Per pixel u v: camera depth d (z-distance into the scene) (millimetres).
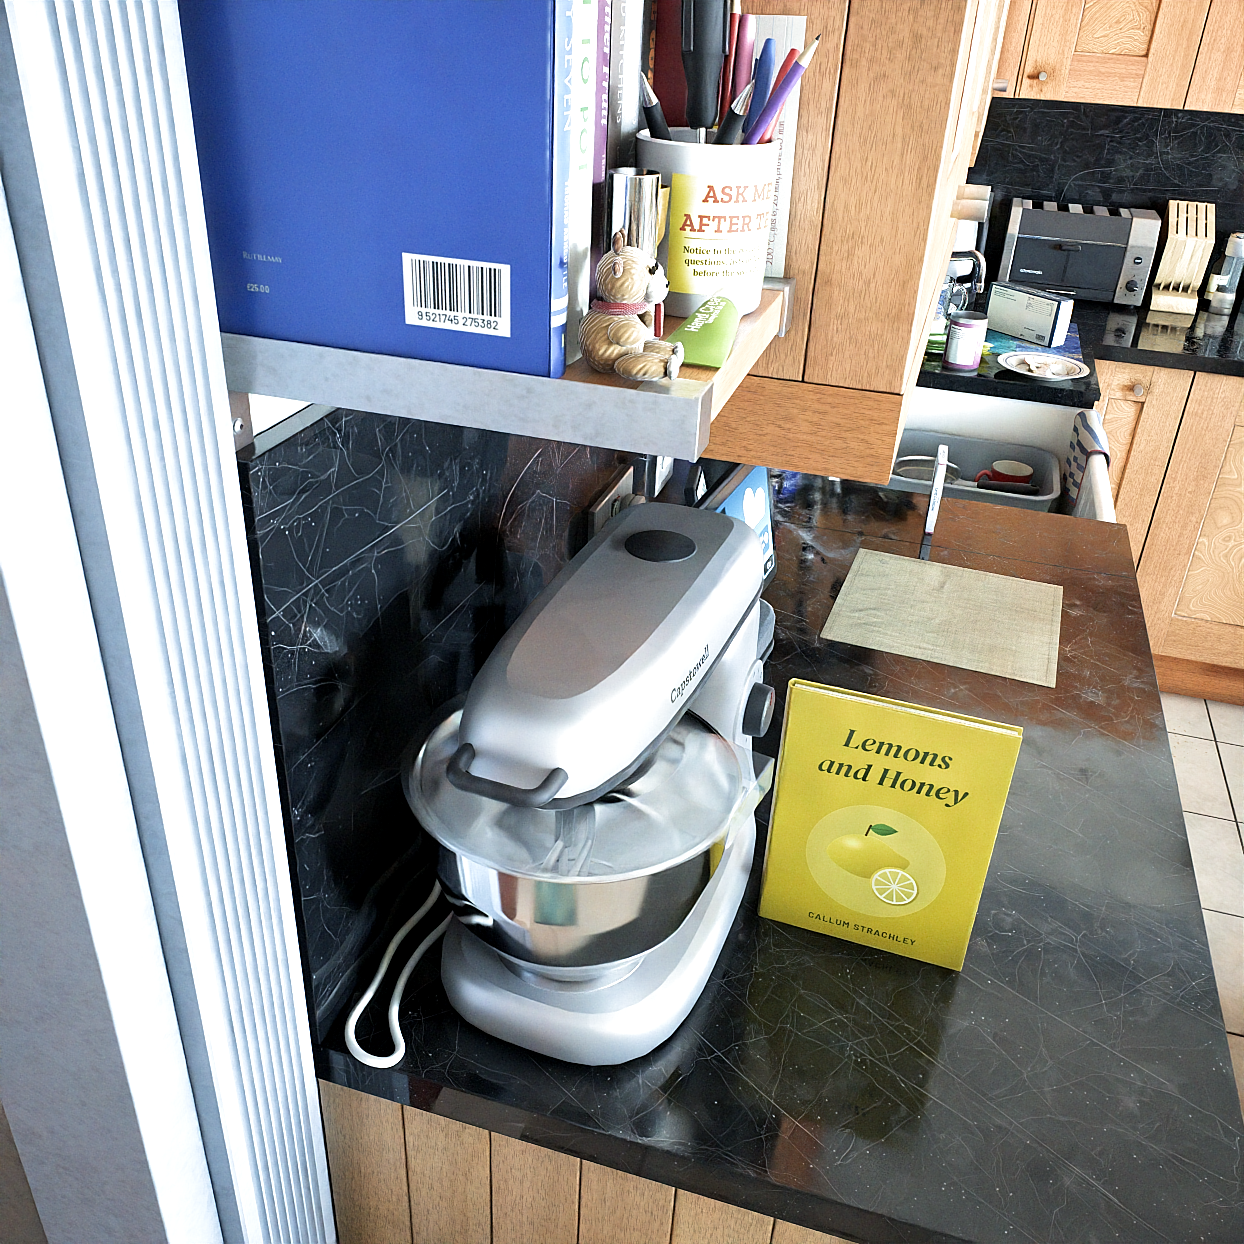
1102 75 2921
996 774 835
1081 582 1556
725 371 589
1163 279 2938
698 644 789
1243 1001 2124
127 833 598
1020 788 1146
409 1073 821
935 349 2495
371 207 533
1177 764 2776
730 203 621
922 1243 742
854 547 1621
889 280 733
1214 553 2801
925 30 663
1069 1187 764
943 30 661
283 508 656
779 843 930
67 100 450
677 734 884
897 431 780
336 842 801
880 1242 754
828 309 752
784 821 918
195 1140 722
